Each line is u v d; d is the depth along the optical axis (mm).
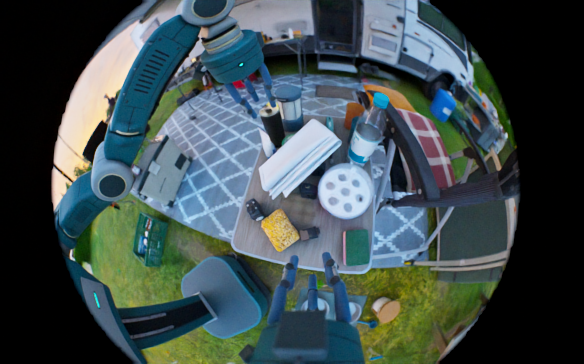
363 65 1269
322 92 1444
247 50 132
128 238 993
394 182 429
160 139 877
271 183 368
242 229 394
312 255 338
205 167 1187
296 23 965
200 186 1104
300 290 686
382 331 424
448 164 363
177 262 816
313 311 69
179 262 836
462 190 112
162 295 692
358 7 498
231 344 512
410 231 699
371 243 323
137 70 55
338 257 324
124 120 86
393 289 565
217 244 875
